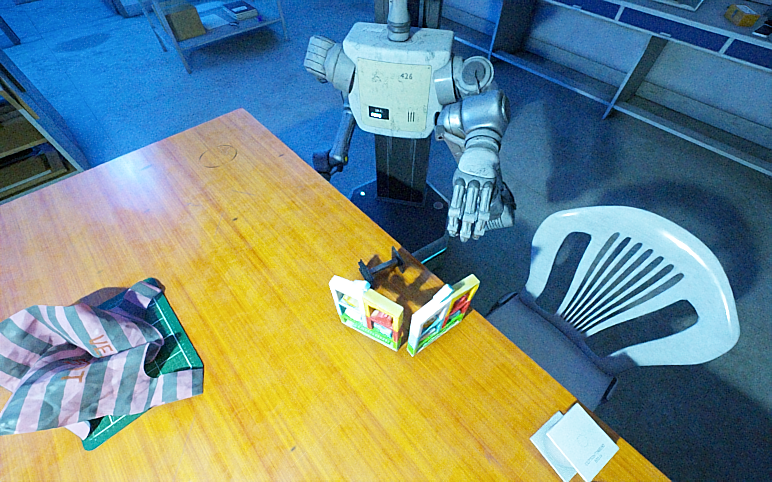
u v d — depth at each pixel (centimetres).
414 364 68.5
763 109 225.9
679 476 119.9
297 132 239.7
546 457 58.7
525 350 104.4
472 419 62.6
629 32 256.3
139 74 286.7
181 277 80.3
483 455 59.2
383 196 163.1
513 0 268.7
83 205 93.9
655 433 128.0
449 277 168.6
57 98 263.0
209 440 60.1
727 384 139.0
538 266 100.2
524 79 288.2
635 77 239.9
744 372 142.0
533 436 60.6
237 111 122.4
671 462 122.4
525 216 193.8
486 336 72.2
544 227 92.9
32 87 215.0
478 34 342.0
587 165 221.3
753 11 178.9
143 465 57.8
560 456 55.4
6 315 74.0
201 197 96.2
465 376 67.2
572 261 175.2
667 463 122.2
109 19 355.2
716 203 201.6
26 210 92.6
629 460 58.9
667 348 81.1
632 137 240.2
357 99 104.2
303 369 67.7
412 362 68.8
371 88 99.0
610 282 90.3
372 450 59.5
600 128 246.4
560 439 53.7
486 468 58.0
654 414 131.9
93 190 97.5
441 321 63.0
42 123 170.9
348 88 100.0
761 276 170.9
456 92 95.2
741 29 178.5
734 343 70.1
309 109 257.4
